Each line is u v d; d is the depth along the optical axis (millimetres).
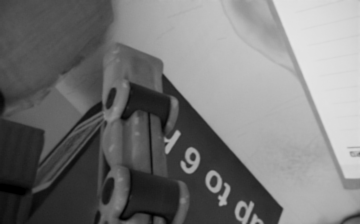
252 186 547
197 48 458
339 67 394
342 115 428
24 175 179
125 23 478
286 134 484
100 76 558
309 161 497
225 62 454
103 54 527
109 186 115
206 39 445
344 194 508
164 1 436
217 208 495
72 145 476
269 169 536
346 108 420
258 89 459
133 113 136
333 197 520
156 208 115
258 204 544
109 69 156
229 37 431
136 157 123
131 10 462
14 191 177
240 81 462
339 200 519
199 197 482
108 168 131
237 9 406
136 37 485
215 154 520
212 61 461
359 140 439
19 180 177
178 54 475
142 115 136
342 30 369
